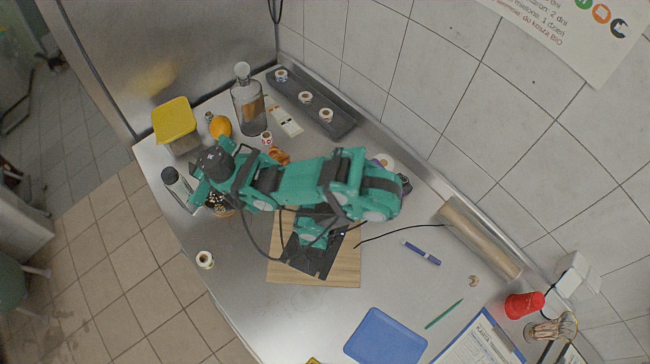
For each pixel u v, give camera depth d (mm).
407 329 613
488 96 545
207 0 715
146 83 767
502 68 479
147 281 1429
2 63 1674
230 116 945
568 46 339
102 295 1339
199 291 1437
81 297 1305
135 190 1734
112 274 1418
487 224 717
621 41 252
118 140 1956
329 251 701
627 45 246
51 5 387
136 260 1486
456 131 677
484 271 703
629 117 302
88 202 1652
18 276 984
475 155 669
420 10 544
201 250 698
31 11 2152
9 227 1117
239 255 700
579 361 535
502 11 403
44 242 1432
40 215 1390
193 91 932
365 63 791
